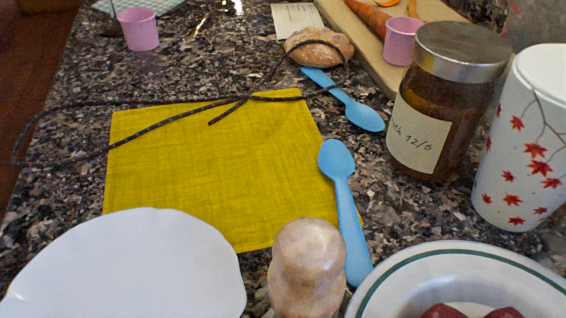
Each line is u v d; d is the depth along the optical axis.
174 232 0.303
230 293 0.266
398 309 0.258
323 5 0.616
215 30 0.584
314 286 0.210
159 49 0.539
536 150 0.258
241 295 0.261
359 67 0.513
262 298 0.272
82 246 0.291
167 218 0.308
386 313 0.254
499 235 0.322
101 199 0.343
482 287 0.273
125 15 0.526
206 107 0.435
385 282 0.268
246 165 0.375
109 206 0.336
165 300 0.268
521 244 0.316
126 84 0.475
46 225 0.321
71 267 0.282
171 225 0.306
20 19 2.671
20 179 0.358
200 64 0.512
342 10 0.601
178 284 0.277
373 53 0.505
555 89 0.235
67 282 0.274
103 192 0.349
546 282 0.269
